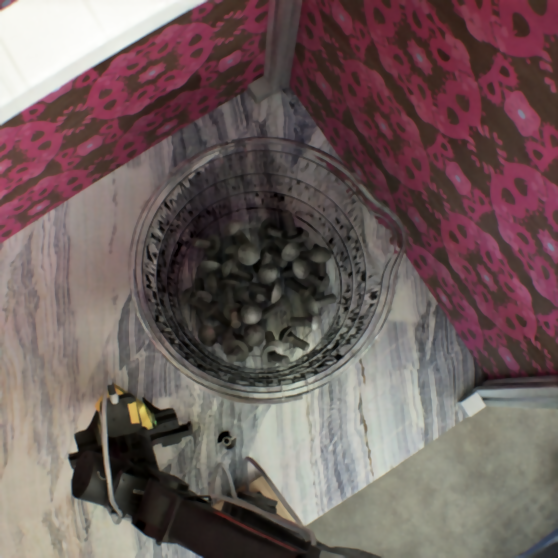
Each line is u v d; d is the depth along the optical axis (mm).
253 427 1223
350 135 1158
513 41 611
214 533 892
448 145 860
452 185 918
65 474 1204
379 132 1038
